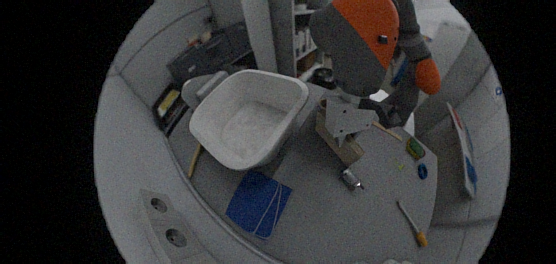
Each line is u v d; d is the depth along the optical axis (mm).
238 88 412
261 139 411
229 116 442
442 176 661
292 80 325
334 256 262
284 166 377
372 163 378
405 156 386
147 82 263
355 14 74
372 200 329
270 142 244
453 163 537
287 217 316
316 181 359
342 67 155
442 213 467
